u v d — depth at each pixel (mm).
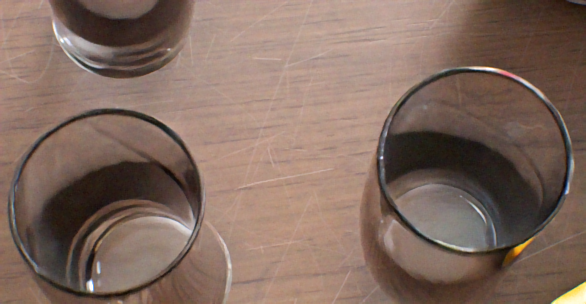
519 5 600
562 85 590
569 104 587
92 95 592
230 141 585
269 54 596
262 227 575
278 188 579
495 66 592
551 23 597
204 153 584
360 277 568
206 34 599
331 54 595
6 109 591
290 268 570
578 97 588
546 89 589
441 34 597
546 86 590
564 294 539
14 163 584
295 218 576
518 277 567
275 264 570
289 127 586
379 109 588
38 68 596
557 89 589
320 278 569
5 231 576
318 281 568
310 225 575
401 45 596
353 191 578
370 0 602
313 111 588
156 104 590
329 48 596
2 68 596
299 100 590
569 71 591
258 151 584
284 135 586
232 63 595
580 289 536
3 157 585
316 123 587
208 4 602
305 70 593
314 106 589
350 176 580
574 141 583
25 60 597
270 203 578
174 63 595
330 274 569
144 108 590
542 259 569
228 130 587
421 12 600
